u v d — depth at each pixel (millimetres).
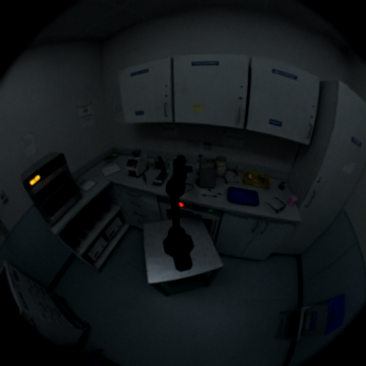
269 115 770
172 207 699
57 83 632
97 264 1148
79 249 936
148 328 722
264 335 548
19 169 507
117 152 1785
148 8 404
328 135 527
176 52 859
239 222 1017
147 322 781
